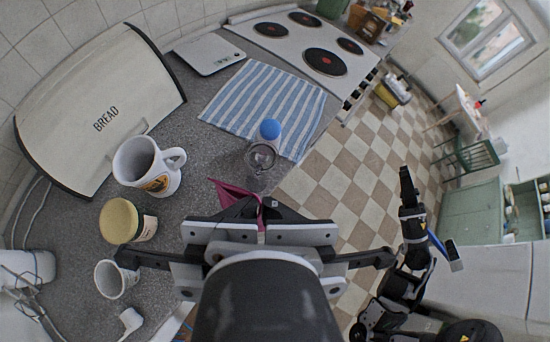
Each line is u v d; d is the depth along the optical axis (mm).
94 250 229
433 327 842
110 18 203
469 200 1309
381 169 1621
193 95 395
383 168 1632
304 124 438
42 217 193
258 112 418
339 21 763
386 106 1998
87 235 233
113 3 180
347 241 1309
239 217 122
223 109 400
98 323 176
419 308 1239
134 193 293
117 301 212
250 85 442
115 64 209
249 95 429
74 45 169
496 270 579
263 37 534
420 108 2292
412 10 1619
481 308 518
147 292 241
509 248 564
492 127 1638
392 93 1841
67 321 141
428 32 1724
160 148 336
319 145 1526
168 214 301
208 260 67
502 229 775
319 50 565
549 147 600
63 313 144
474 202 1230
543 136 696
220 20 498
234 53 452
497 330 69
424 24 1669
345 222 1355
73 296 173
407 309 234
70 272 190
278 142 319
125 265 66
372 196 1494
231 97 416
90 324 166
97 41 189
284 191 1322
